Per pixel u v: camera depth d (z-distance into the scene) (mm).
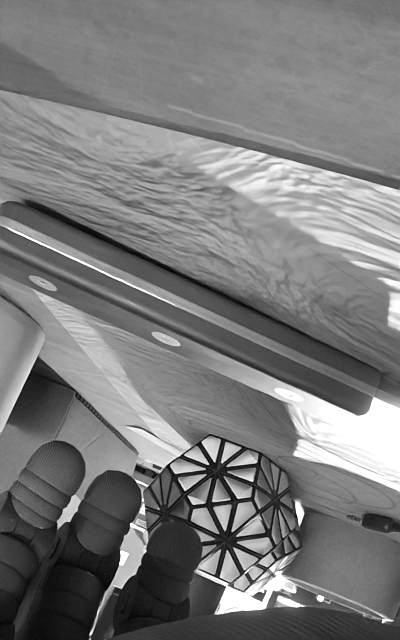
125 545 2398
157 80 142
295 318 218
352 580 485
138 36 132
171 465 403
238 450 409
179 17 123
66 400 486
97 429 531
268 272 198
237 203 172
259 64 125
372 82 117
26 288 317
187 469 400
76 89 157
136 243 219
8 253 210
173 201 185
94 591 173
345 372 221
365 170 140
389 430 246
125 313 217
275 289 206
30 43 148
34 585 2699
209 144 154
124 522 182
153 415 446
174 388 361
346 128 131
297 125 136
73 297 223
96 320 312
